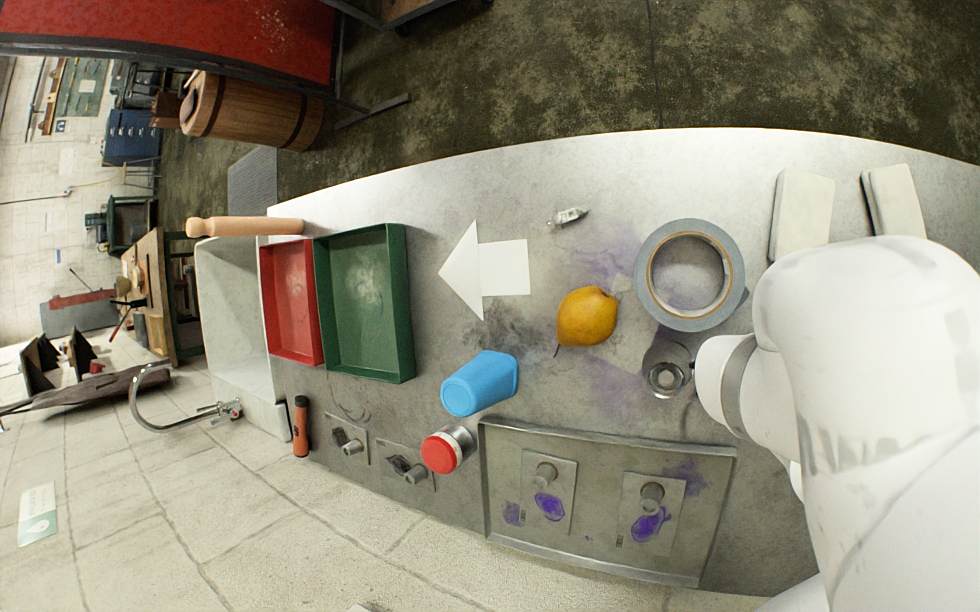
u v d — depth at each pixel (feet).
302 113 5.600
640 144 1.163
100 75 8.769
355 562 1.686
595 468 1.459
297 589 1.436
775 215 0.952
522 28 3.915
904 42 1.481
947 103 1.376
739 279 0.965
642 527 1.367
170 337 4.961
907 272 0.167
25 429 2.120
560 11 3.625
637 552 1.415
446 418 1.826
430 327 1.772
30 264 7.960
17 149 5.975
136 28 1.929
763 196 0.988
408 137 5.090
